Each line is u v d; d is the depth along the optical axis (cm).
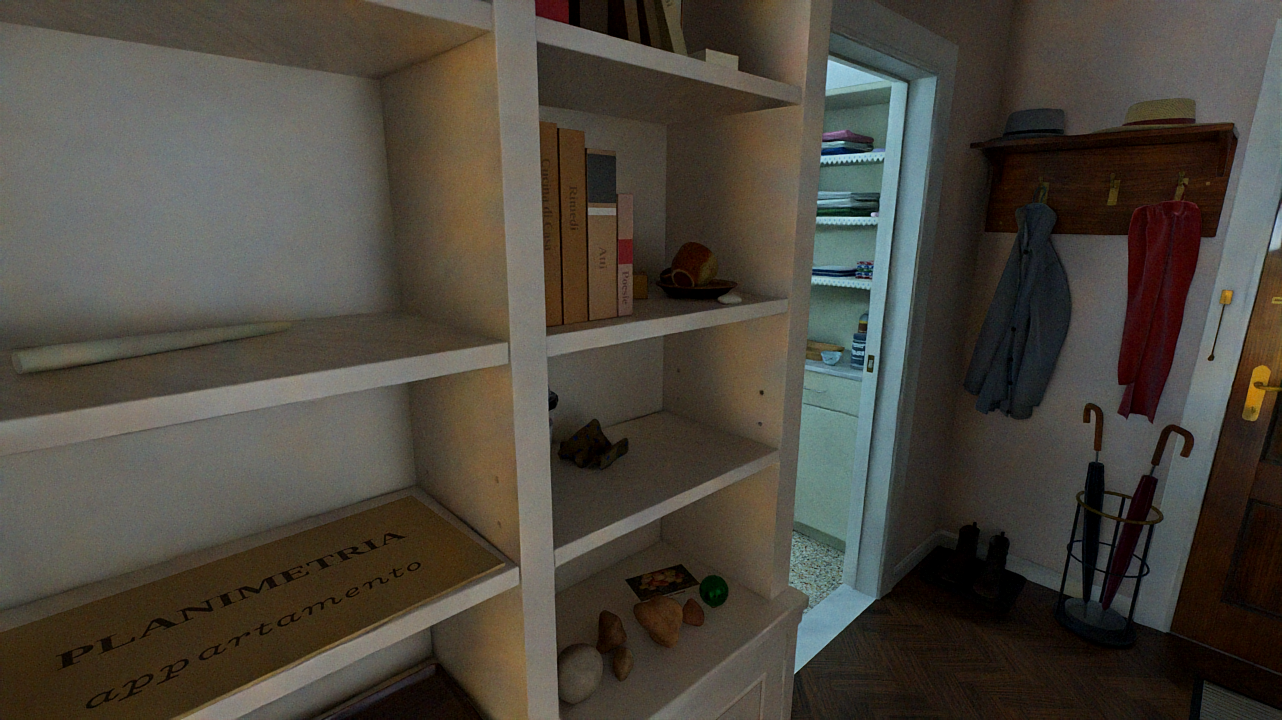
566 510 87.8
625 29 76.9
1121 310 226.5
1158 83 208.9
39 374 52.5
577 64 72.3
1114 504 237.9
